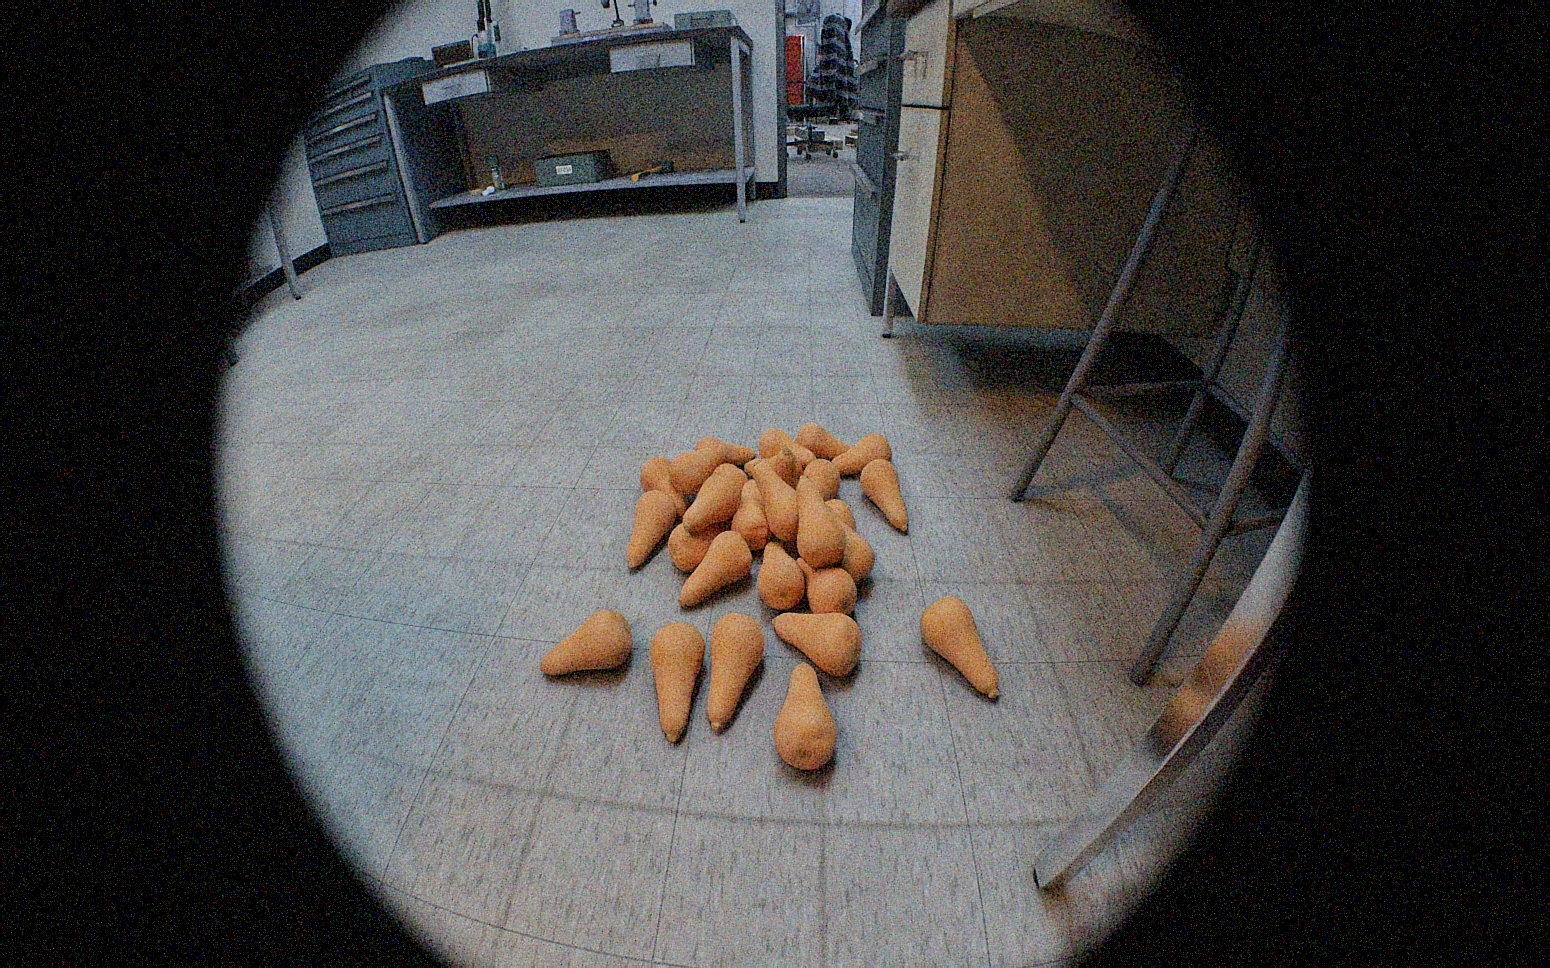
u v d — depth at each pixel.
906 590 0.693
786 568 0.642
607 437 1.028
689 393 1.165
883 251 1.408
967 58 0.714
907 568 0.725
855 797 0.486
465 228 3.096
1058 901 0.392
